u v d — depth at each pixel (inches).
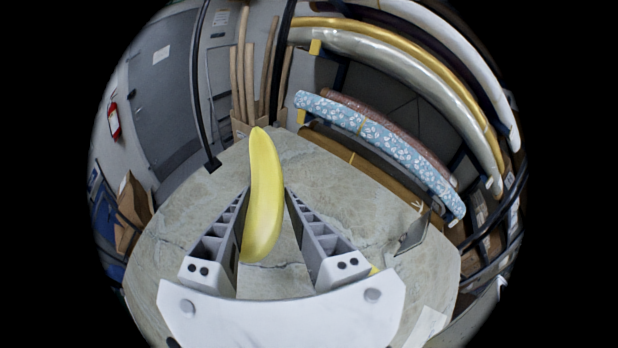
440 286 8.14
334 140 28.45
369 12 7.23
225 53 33.06
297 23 12.22
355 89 28.52
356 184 18.66
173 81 19.61
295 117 44.42
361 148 29.27
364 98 28.79
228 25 19.76
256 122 34.04
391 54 8.97
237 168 16.38
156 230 7.24
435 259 11.80
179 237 8.62
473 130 5.49
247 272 9.31
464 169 17.56
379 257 12.21
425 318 5.00
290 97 40.24
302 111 21.98
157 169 31.30
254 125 34.33
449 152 20.18
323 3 8.67
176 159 42.06
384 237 13.94
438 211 22.61
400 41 7.45
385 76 21.74
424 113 20.80
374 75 23.22
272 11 16.75
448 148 19.96
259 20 20.62
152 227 7.02
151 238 6.12
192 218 10.60
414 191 25.50
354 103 25.27
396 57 8.86
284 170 17.71
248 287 8.42
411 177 32.68
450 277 8.59
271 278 9.52
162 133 27.98
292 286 9.42
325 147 27.94
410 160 16.98
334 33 10.59
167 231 8.16
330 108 20.28
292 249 11.69
